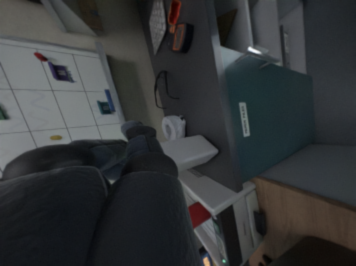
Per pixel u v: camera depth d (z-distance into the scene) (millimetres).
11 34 351
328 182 306
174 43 288
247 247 354
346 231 221
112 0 478
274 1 443
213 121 271
